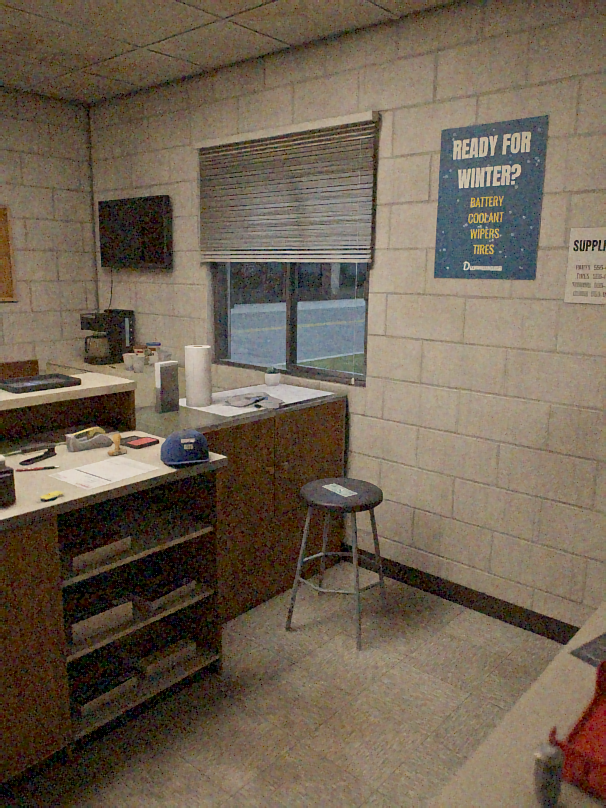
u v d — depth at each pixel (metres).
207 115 3.674
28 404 2.262
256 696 2.368
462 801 0.918
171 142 3.910
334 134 3.121
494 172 2.626
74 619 2.063
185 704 2.319
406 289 2.980
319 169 3.155
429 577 3.121
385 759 2.073
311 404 3.079
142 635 2.483
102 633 2.113
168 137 3.921
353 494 2.681
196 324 4.001
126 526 2.348
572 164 2.429
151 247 4.027
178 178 3.915
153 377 3.936
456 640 2.745
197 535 2.316
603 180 2.367
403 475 3.140
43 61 3.484
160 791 1.934
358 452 3.303
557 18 2.391
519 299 2.641
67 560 2.012
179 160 3.886
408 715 2.279
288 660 2.588
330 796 1.925
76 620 2.057
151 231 4.004
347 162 3.052
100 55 3.377
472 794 0.930
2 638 1.772
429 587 3.129
